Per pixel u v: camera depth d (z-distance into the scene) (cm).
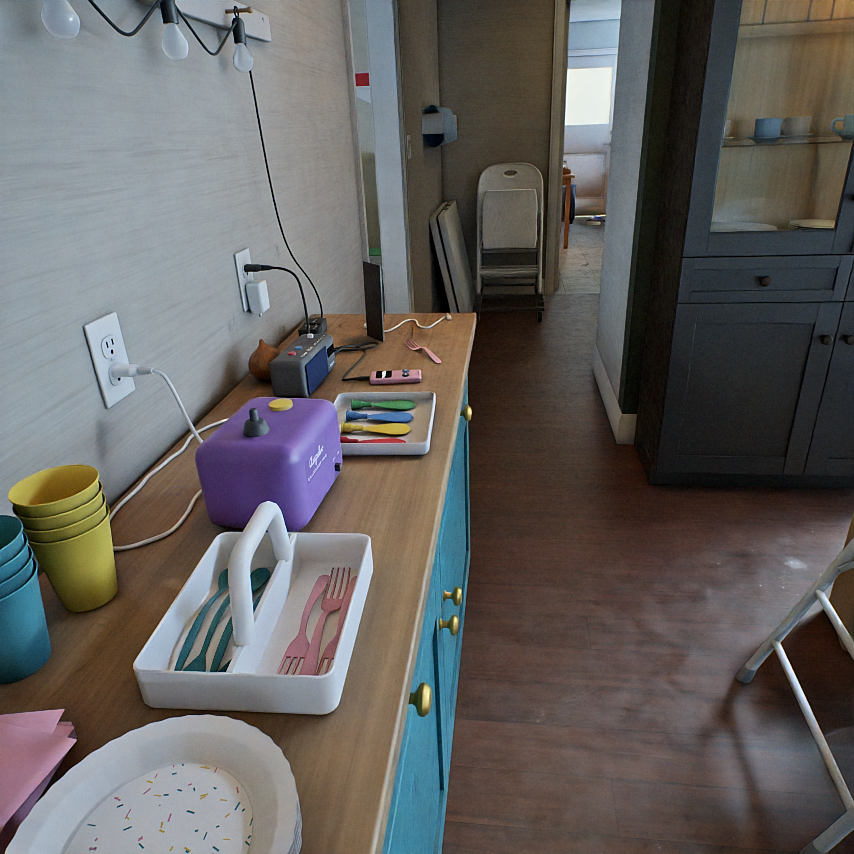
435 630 103.9
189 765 46.6
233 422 79.2
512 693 161.3
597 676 165.1
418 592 66.7
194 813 43.3
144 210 94.5
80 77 80.1
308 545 70.0
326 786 47.4
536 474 260.6
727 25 179.2
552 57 453.7
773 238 201.1
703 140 191.9
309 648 58.2
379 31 290.4
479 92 468.4
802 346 215.0
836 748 143.8
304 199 167.5
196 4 105.9
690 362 221.8
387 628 62.1
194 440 102.3
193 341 109.7
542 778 140.1
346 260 211.3
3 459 68.7
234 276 125.6
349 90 211.5
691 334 216.8
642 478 254.2
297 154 161.6
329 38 188.4
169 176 101.3
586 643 175.6
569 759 144.0
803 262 203.1
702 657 169.4
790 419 226.2
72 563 62.7
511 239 460.0
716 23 179.3
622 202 282.7
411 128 343.8
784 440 229.8
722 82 185.1
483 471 264.6
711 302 211.6
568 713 155.2
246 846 41.1
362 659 58.6
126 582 70.2
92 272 82.9
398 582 68.3
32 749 49.0
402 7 311.1
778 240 201.2
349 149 213.3
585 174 913.6
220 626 62.8
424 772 96.4
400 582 68.3
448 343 142.1
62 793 43.8
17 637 56.1
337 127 198.3
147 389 95.9
